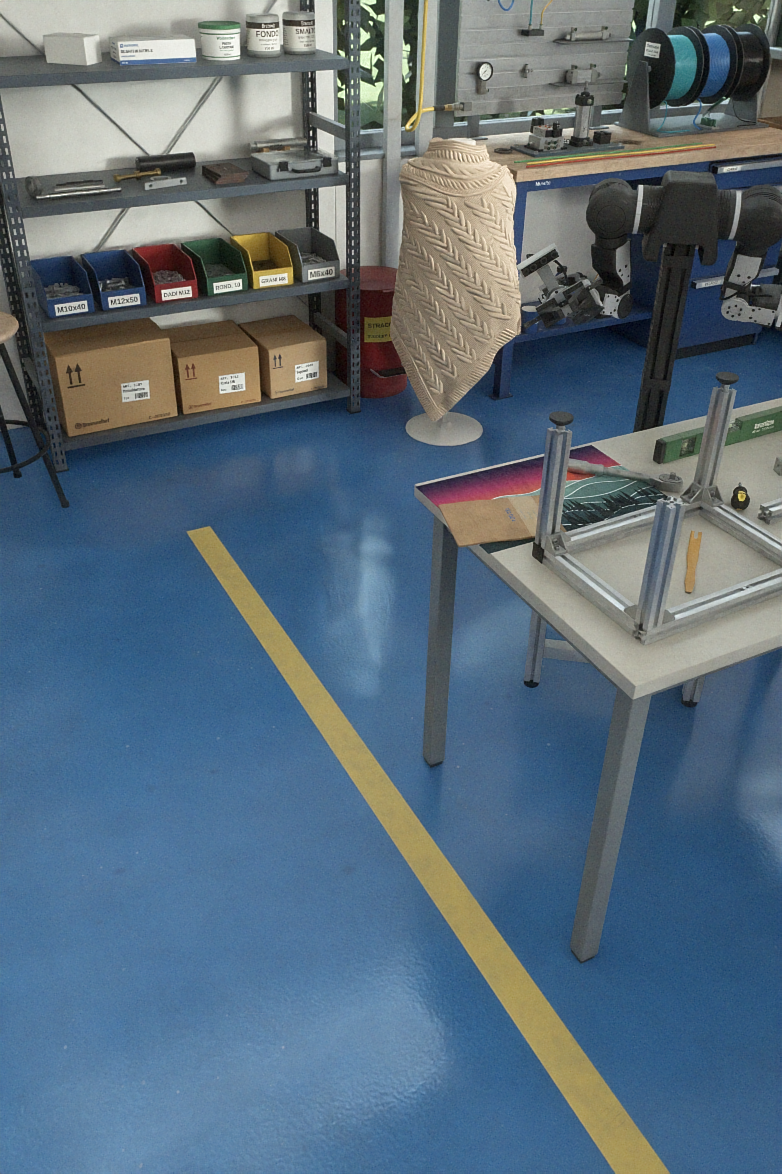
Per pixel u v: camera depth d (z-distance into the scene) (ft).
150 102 11.591
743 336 15.468
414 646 9.267
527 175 12.076
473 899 6.958
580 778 7.926
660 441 6.961
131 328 12.029
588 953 6.502
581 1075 5.937
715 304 14.726
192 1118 5.693
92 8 10.861
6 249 11.680
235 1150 5.553
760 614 5.587
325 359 12.907
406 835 7.417
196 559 10.396
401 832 7.439
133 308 11.363
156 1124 5.662
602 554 6.065
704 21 23.401
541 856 7.279
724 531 6.308
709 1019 6.248
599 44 13.530
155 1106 5.745
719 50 13.751
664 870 7.194
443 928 6.761
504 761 8.065
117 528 10.867
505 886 7.055
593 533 6.071
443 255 11.340
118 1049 6.021
